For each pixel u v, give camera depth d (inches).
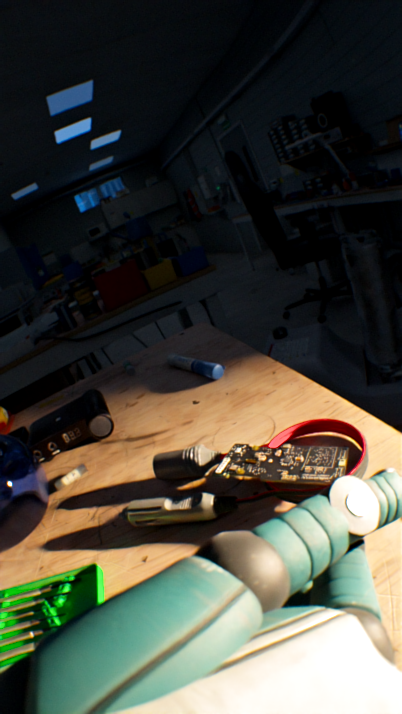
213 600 2.10
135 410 17.83
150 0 94.89
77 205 330.19
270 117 149.30
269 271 178.19
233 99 166.32
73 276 45.98
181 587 2.19
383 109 93.70
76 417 16.67
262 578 2.43
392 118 90.97
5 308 72.64
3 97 110.94
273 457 9.94
